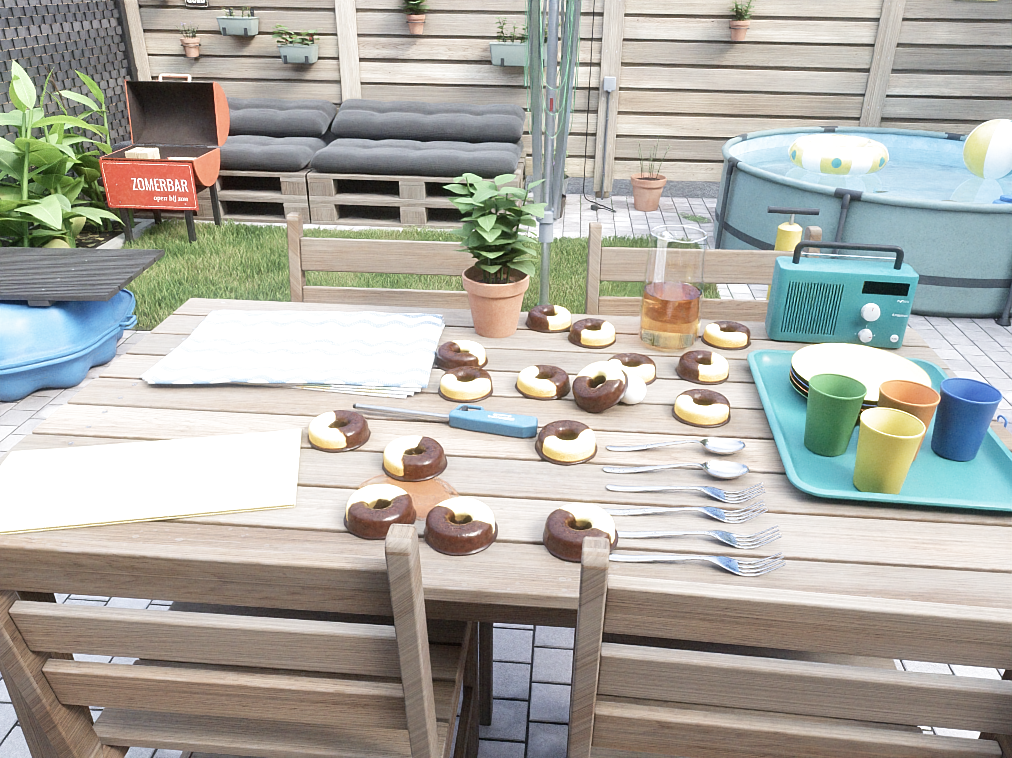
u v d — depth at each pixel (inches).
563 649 70.39
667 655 31.34
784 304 56.05
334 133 193.12
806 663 31.02
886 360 50.99
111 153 164.89
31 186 149.26
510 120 190.85
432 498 39.91
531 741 61.75
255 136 194.28
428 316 59.30
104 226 179.07
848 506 39.76
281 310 61.49
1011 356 125.51
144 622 32.75
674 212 198.64
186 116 176.13
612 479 41.61
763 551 36.58
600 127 200.92
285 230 177.94
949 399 42.24
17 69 136.35
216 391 49.66
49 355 105.42
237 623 32.59
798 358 50.64
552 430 43.95
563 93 126.13
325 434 43.40
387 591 30.35
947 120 195.28
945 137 187.47
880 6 184.85
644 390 48.19
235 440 44.25
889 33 186.52
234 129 194.84
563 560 35.84
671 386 51.03
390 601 30.68
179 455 42.81
